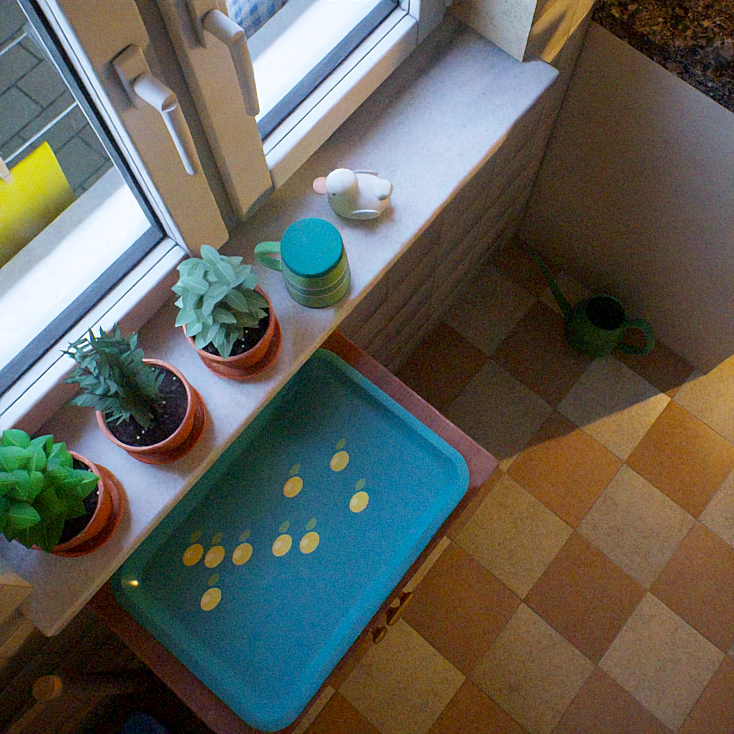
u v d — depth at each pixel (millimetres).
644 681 1931
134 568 1180
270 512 1215
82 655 1437
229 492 1223
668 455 2098
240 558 1194
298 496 1223
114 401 936
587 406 2136
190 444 1115
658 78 1477
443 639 1953
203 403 1119
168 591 1179
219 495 1222
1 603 1006
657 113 1545
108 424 1041
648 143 1625
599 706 1913
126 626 1167
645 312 2127
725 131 1466
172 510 1192
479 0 1276
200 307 961
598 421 2124
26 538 920
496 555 2014
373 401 1253
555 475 2078
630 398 2144
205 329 979
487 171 1577
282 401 1266
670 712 1912
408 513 1217
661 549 2025
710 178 1582
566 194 1958
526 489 2067
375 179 1207
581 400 2141
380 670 1930
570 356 2178
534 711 1908
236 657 1152
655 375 2165
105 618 1170
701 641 1961
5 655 1131
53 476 896
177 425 1041
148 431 1038
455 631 1959
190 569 1188
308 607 1174
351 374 1258
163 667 1151
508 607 1977
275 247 1116
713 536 2037
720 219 1653
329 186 1169
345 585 1184
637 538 2032
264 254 1160
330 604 1176
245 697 1124
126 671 1392
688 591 1995
